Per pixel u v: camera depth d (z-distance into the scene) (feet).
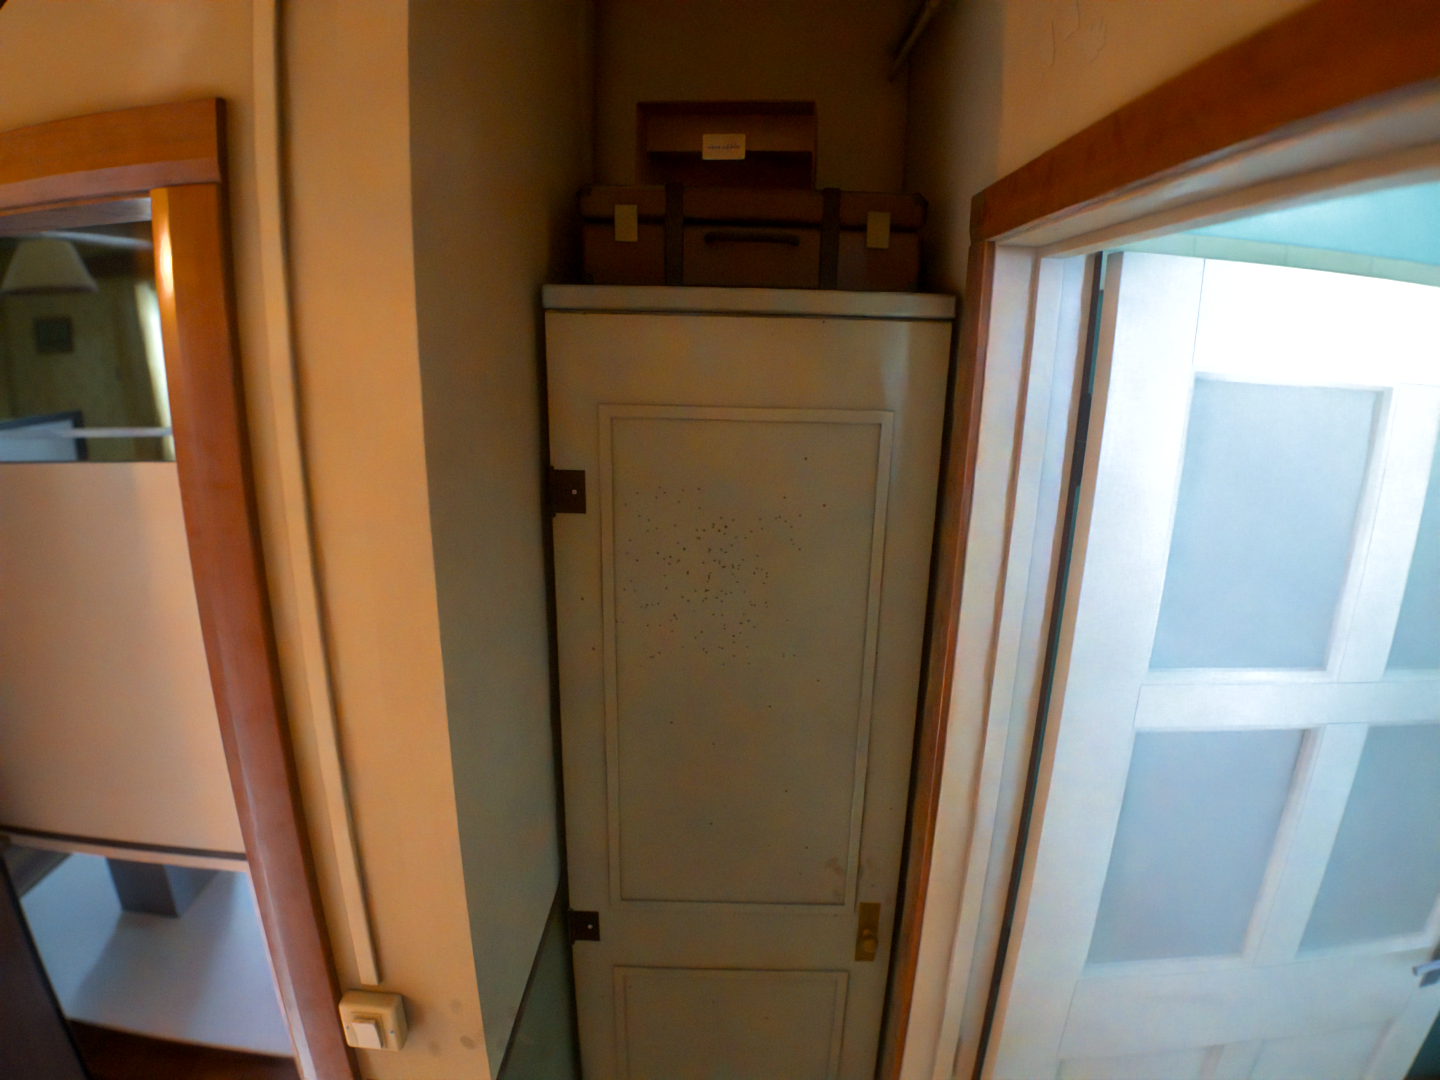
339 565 2.276
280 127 1.935
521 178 3.030
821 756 3.867
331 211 2.010
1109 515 3.002
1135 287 2.772
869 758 3.869
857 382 3.380
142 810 5.073
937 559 3.661
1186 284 2.769
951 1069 3.971
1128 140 1.749
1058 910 3.502
